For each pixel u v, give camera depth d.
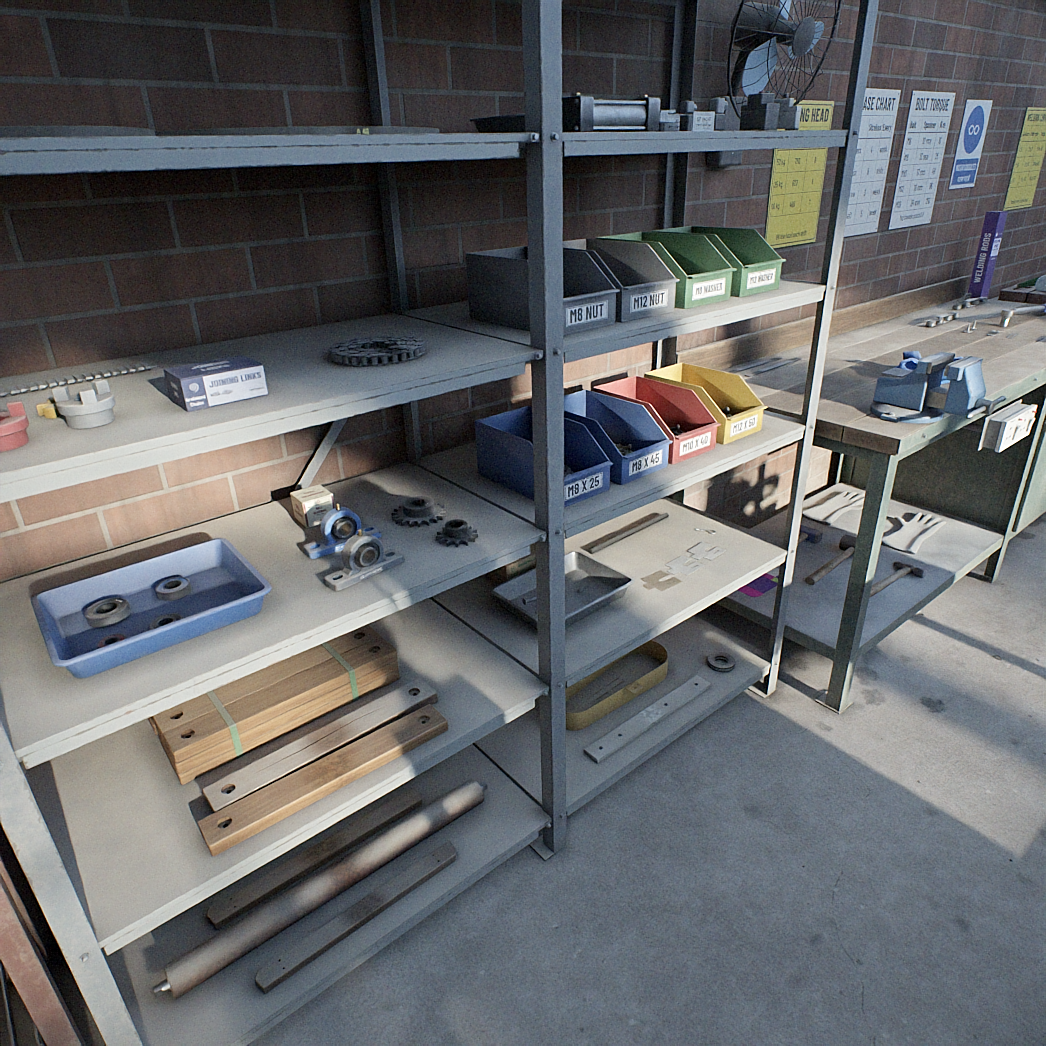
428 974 1.495
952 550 2.578
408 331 1.387
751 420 1.786
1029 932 1.534
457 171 1.582
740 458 1.707
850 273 2.731
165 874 1.146
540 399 1.266
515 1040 1.377
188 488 1.435
